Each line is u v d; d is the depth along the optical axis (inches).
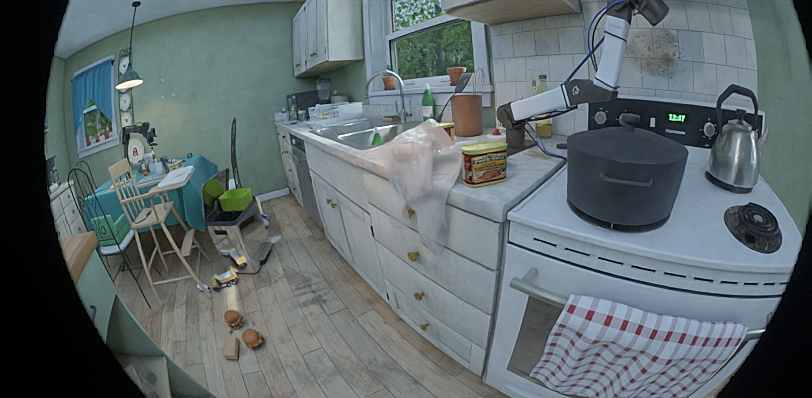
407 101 64.10
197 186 58.66
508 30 40.05
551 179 22.31
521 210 17.74
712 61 15.86
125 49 40.01
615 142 13.14
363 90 81.95
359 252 46.85
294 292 47.28
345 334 36.96
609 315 9.42
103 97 32.49
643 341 6.77
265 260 57.69
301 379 23.79
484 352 22.47
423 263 27.64
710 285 5.70
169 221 42.35
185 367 12.56
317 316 40.85
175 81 65.23
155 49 54.09
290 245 67.58
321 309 43.17
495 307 21.08
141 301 19.73
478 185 20.79
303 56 90.46
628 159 11.23
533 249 16.71
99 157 32.27
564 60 34.01
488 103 46.14
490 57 44.43
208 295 35.85
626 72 27.06
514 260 17.70
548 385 11.72
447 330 27.37
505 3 29.02
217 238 46.43
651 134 12.87
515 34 39.26
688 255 7.45
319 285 51.18
